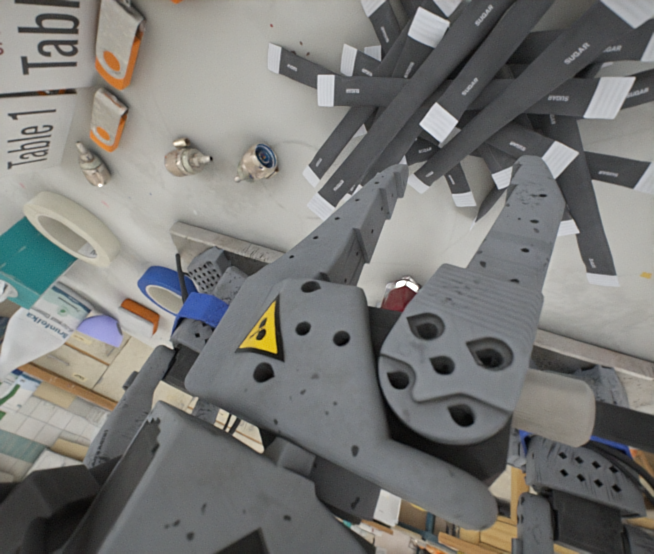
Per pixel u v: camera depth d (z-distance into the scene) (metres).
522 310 0.050
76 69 0.205
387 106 0.134
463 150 0.135
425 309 0.054
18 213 0.460
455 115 0.119
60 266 0.469
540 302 0.051
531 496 0.198
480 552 1.340
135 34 0.185
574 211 0.138
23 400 1.637
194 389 0.072
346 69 0.156
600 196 0.166
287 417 0.051
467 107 0.122
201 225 0.319
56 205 0.363
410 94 0.121
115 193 0.328
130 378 0.211
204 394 0.070
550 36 0.112
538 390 0.053
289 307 0.064
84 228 0.372
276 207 0.260
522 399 0.053
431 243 0.232
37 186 0.375
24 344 0.627
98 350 1.842
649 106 0.132
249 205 0.269
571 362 0.256
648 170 0.118
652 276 0.192
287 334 0.061
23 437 1.976
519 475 1.898
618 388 0.237
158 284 0.422
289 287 0.069
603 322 0.234
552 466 0.196
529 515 0.191
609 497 0.181
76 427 2.149
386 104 0.133
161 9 0.170
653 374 0.241
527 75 0.098
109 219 0.377
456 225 0.212
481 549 1.343
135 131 0.248
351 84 0.134
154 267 0.433
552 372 0.240
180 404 2.057
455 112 0.119
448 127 0.122
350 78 0.134
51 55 0.187
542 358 0.266
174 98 0.211
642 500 0.178
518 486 1.870
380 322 0.064
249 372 0.059
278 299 0.067
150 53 0.192
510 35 0.104
